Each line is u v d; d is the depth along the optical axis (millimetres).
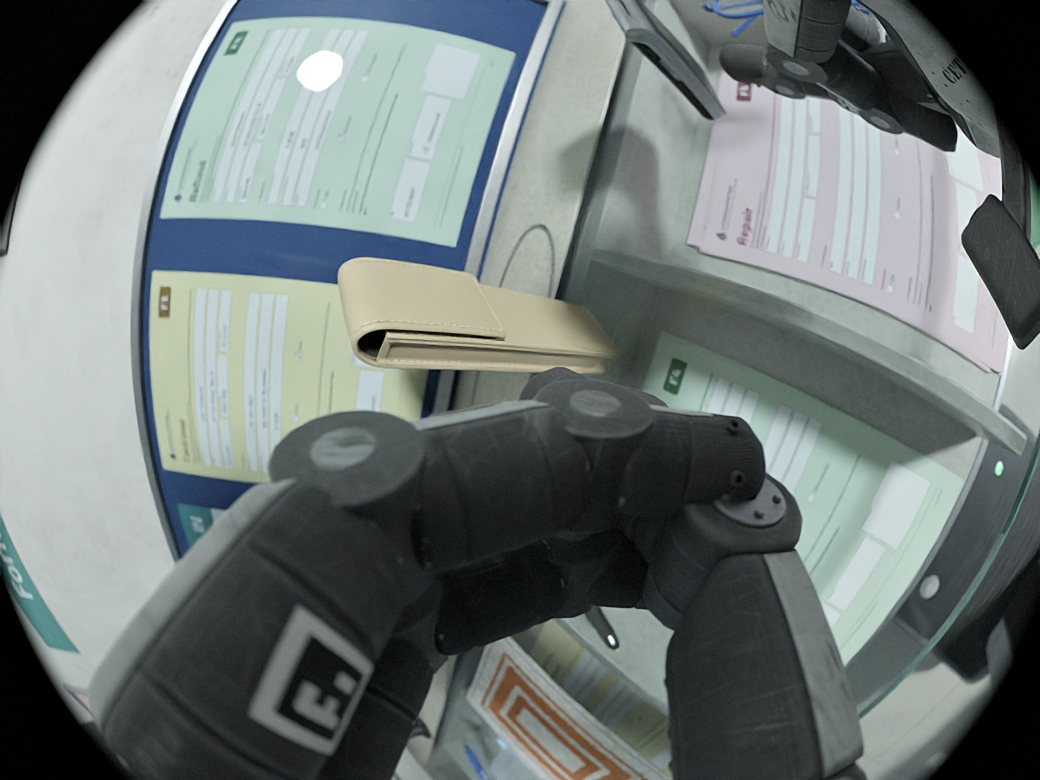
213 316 266
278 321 295
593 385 75
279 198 253
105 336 206
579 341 225
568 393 71
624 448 61
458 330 160
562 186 276
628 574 76
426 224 314
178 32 100
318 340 317
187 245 229
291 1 154
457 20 231
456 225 324
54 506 167
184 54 127
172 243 220
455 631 63
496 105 287
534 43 259
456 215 321
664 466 62
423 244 321
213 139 198
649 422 64
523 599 69
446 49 244
